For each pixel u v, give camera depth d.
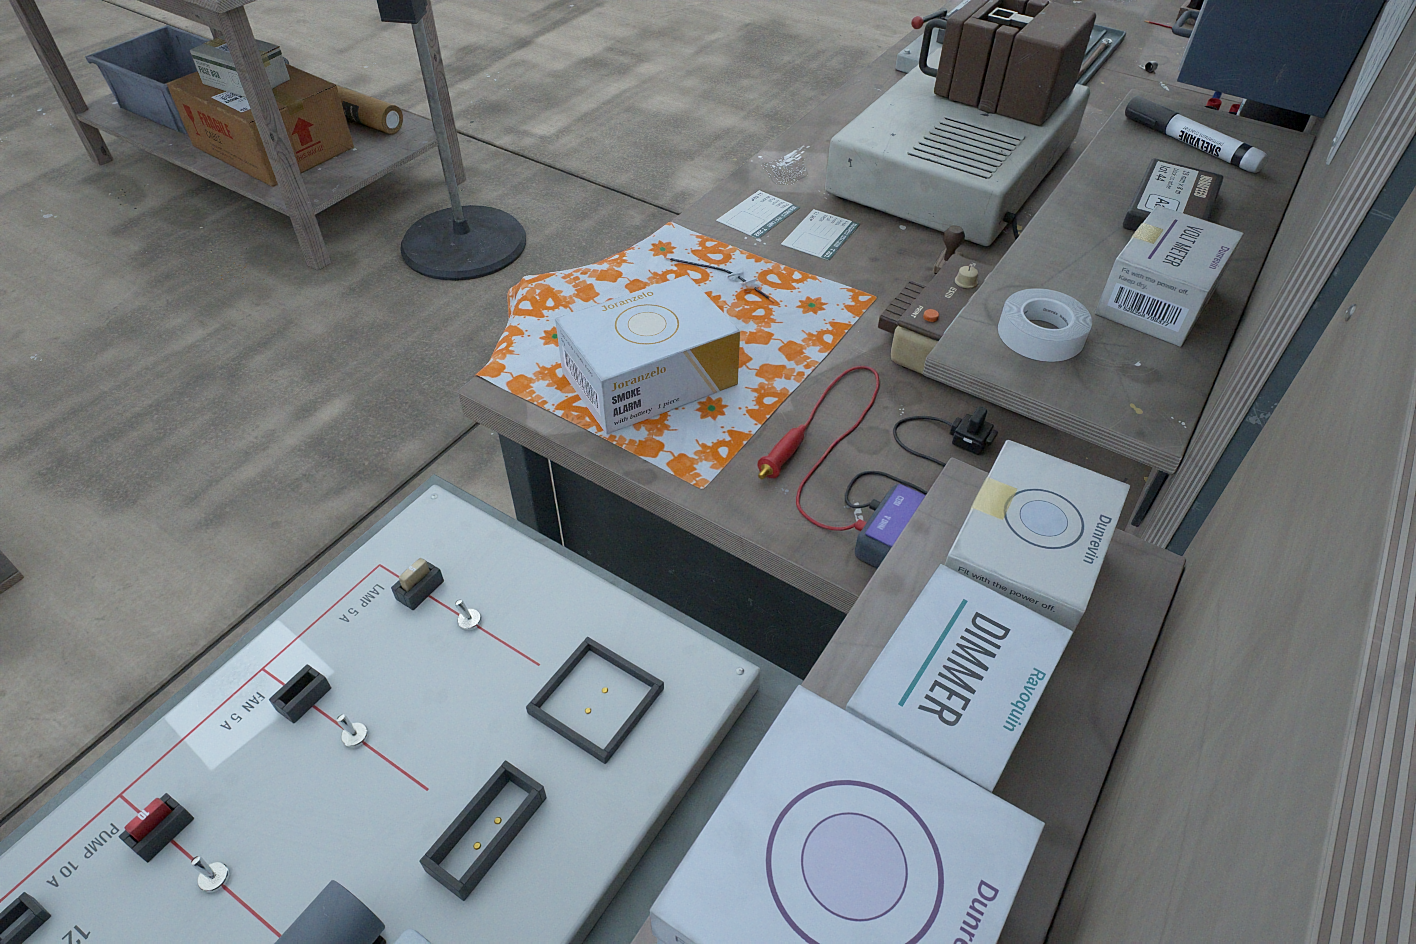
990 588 0.438
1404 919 0.146
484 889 0.705
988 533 0.446
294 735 0.788
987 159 1.258
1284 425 0.401
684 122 3.412
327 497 2.138
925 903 0.305
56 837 0.726
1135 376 0.646
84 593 1.945
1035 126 1.330
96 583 1.963
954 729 0.376
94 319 2.569
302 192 2.586
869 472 0.985
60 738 1.723
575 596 0.890
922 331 1.047
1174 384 0.641
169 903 0.694
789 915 0.302
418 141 2.918
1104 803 0.393
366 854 0.721
